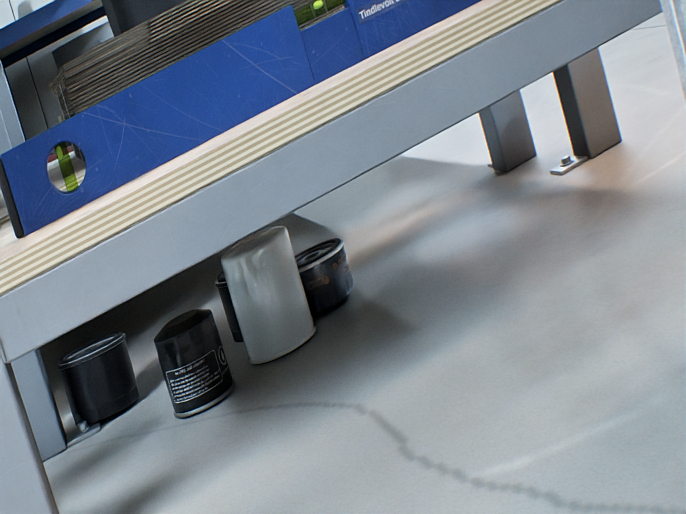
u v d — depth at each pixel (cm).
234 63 100.1
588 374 77.5
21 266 90.1
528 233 116.9
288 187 91.3
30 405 127.4
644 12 92.8
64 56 462.2
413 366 98.3
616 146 130.5
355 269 140.3
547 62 92.4
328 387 104.6
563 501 63.6
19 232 100.3
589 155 130.9
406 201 161.9
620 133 135.2
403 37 100.6
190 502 94.8
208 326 117.1
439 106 91.9
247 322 121.8
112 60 159.2
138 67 159.5
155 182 90.5
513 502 66.8
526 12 92.0
